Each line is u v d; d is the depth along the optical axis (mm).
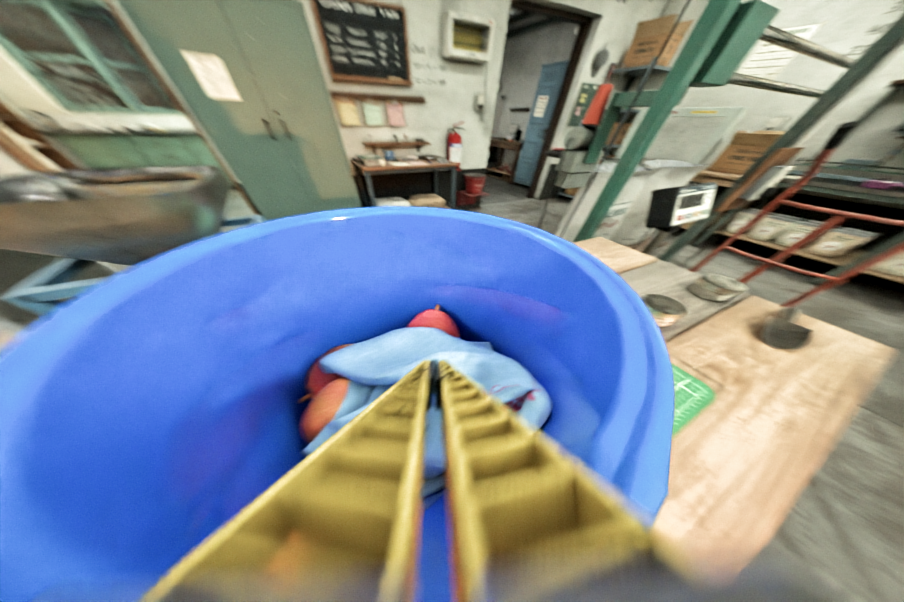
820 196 2012
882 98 1645
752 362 369
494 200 3531
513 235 194
